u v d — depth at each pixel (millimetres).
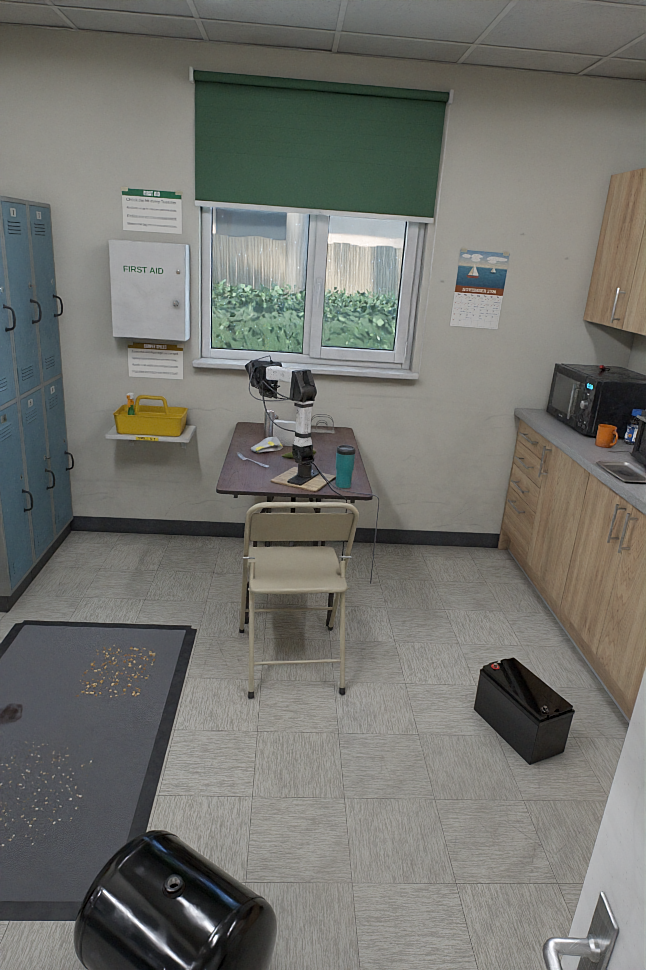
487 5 2385
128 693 2538
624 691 2506
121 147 3197
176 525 3910
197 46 3063
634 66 2977
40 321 3198
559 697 2366
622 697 2638
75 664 2685
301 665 2793
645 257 2974
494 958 1670
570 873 1920
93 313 3465
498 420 3779
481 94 3189
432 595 3445
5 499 2890
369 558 3810
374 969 1625
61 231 3317
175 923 1387
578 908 749
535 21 2506
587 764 2347
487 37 2735
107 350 3536
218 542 3877
